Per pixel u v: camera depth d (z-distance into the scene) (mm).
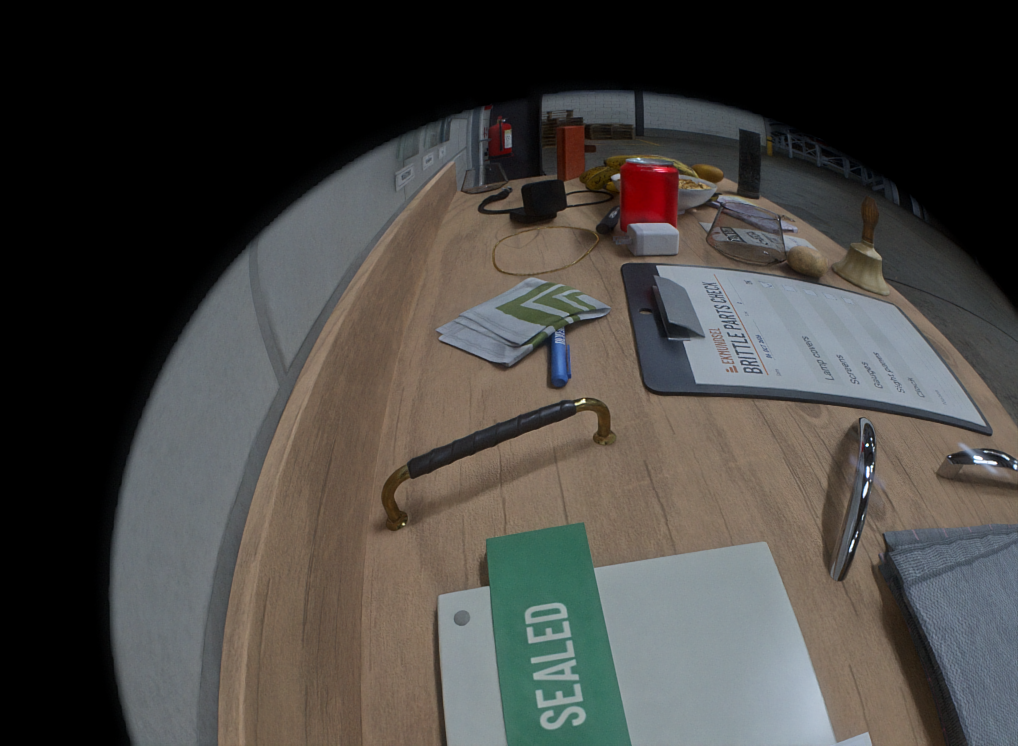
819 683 229
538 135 2617
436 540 270
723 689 216
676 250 452
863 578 257
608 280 422
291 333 190
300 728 155
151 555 89
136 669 73
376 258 283
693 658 223
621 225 477
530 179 740
